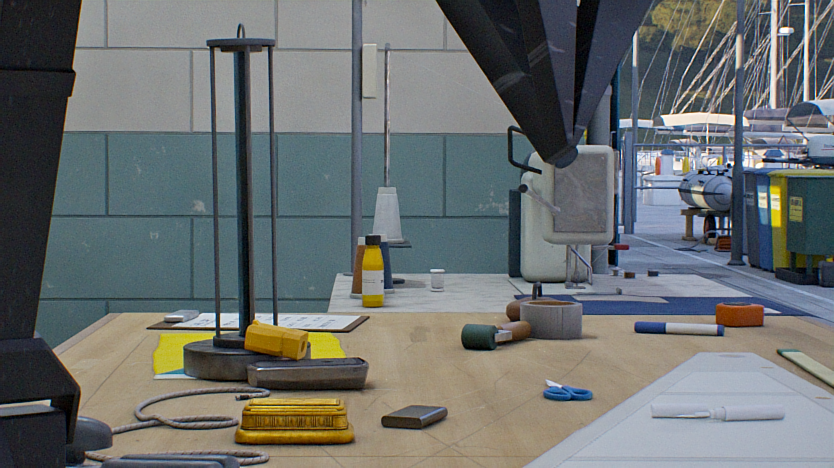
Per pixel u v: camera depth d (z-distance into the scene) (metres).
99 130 4.463
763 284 13.474
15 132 0.839
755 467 1.499
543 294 3.233
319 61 4.467
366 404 1.858
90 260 4.479
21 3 0.815
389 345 2.416
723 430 1.696
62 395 0.910
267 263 4.488
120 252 4.479
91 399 1.890
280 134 4.473
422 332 2.589
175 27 4.455
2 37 0.816
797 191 13.728
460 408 1.833
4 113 0.832
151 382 2.027
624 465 1.505
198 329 2.606
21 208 0.857
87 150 4.465
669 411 1.767
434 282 3.335
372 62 3.692
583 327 2.674
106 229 4.476
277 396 1.916
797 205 13.724
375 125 4.477
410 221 4.491
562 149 0.423
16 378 0.888
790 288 13.079
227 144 4.472
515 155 4.489
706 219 19.166
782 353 2.312
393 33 4.467
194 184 4.475
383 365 2.193
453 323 2.725
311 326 2.627
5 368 0.882
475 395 1.930
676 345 2.435
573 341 2.478
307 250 4.489
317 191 4.482
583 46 0.432
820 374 2.085
